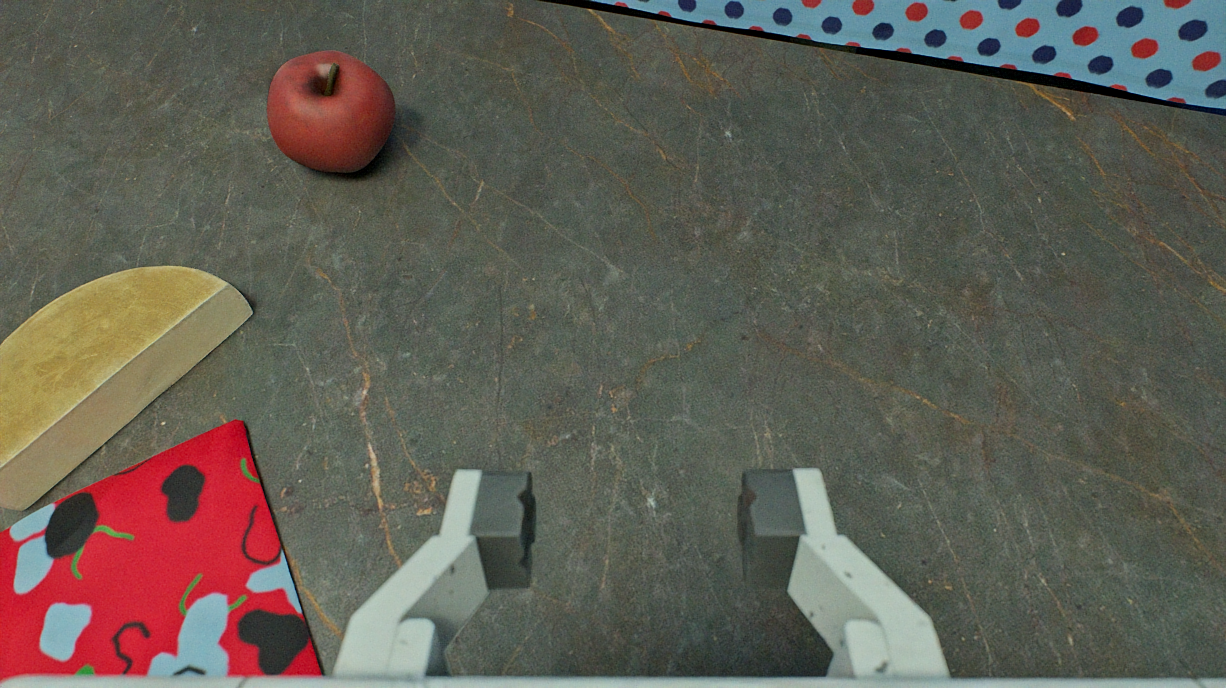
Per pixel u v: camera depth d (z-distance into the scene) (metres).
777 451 0.341
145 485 0.338
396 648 0.116
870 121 0.443
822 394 0.354
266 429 0.361
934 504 0.325
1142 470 0.327
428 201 0.429
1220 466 0.326
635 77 0.473
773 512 0.135
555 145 0.446
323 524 0.335
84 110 0.485
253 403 0.368
